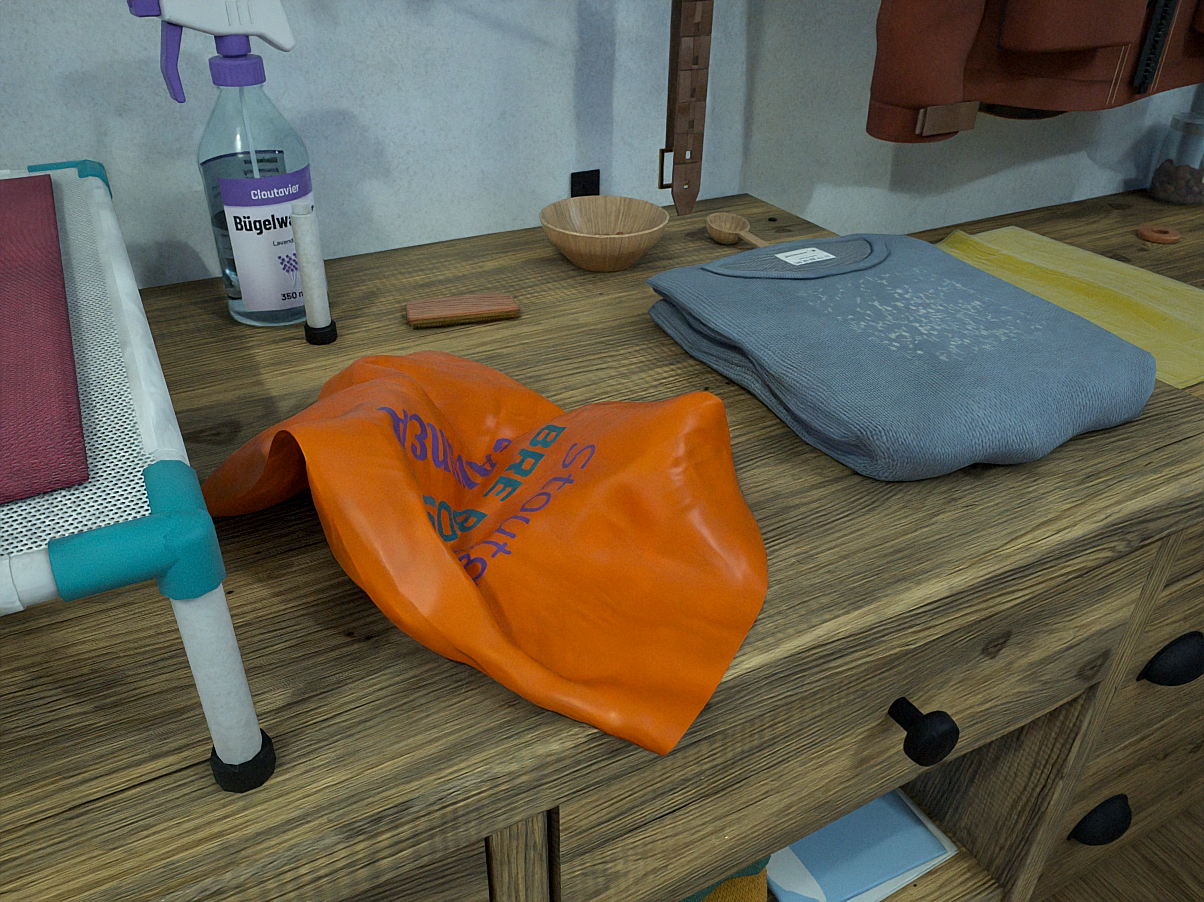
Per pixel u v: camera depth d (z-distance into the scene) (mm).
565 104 847
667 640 404
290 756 356
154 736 363
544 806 377
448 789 346
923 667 532
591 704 364
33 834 326
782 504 501
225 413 577
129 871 314
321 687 386
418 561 384
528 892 454
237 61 603
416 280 765
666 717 367
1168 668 933
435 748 360
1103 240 1110
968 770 826
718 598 432
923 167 1094
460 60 784
